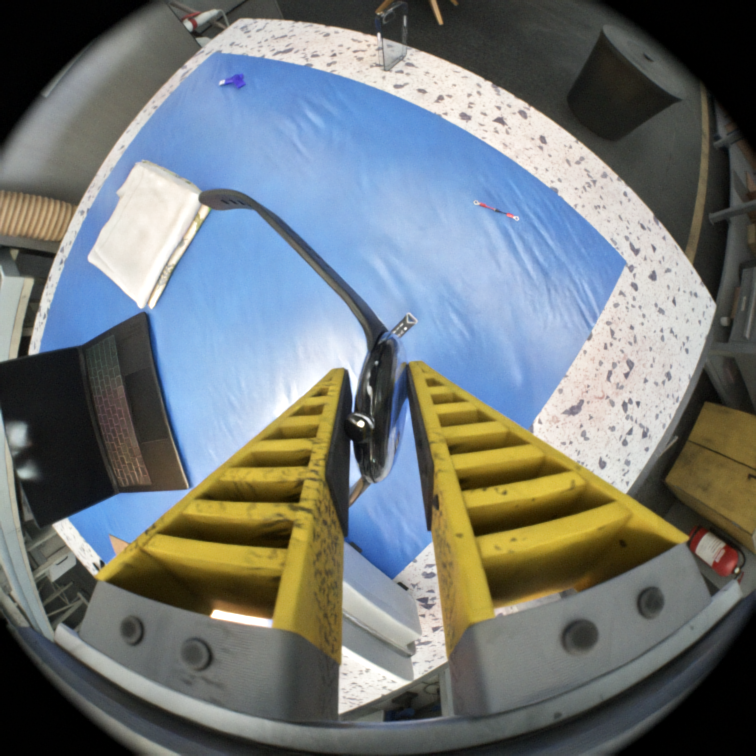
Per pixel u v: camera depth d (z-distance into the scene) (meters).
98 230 0.431
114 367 0.449
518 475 0.054
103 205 0.424
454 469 0.052
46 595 2.048
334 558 0.053
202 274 0.431
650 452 0.423
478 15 0.955
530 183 0.384
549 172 0.379
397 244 0.411
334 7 1.002
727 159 0.871
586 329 0.407
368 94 0.377
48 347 0.474
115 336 0.441
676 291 0.383
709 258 1.078
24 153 0.243
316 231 0.415
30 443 0.315
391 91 0.375
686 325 0.388
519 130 0.371
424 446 0.060
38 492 0.308
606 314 0.402
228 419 0.457
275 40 0.359
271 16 0.716
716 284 1.095
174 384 0.456
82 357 0.449
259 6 0.607
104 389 0.459
